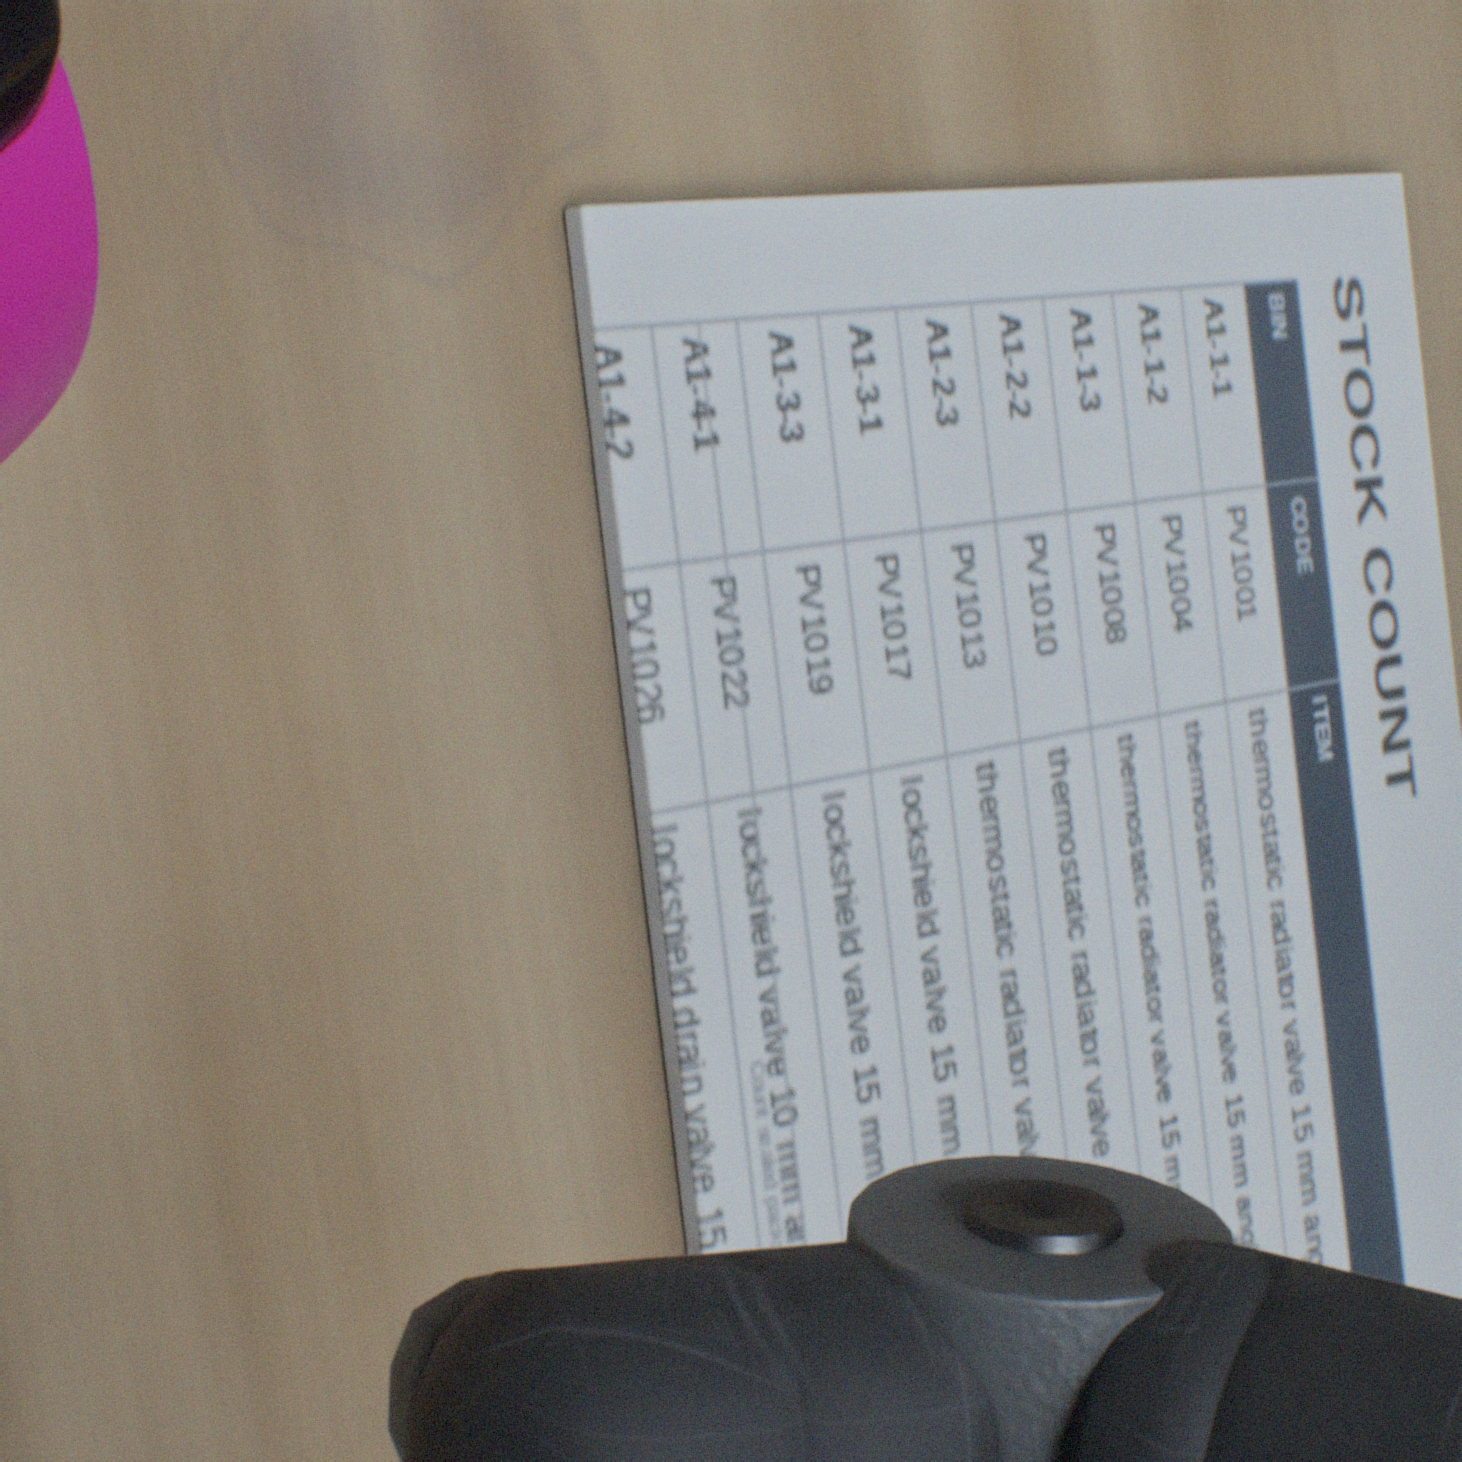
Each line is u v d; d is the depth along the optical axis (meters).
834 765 0.307
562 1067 0.289
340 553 0.276
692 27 0.303
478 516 0.285
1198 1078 0.338
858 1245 0.125
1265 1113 0.344
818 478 0.308
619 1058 0.293
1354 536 0.357
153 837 0.263
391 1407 0.126
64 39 0.261
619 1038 0.293
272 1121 0.270
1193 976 0.338
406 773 0.279
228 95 0.271
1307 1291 0.121
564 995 0.289
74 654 0.260
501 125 0.289
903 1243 0.124
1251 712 0.345
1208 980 0.339
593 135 0.295
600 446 0.292
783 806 0.303
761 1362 0.120
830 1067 0.306
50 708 0.258
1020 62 0.330
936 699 0.316
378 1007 0.277
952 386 0.319
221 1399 0.265
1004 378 0.324
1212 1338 0.120
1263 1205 0.344
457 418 0.284
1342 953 0.353
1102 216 0.334
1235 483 0.345
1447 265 0.374
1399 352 0.364
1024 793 0.323
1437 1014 0.363
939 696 0.316
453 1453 0.119
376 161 0.280
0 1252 0.253
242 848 0.269
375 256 0.279
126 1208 0.261
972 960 0.318
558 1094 0.288
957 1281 0.122
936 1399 0.121
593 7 0.296
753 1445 0.119
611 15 0.297
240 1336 0.267
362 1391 0.274
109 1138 0.260
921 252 0.317
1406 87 0.370
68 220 0.178
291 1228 0.270
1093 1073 0.328
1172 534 0.339
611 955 0.293
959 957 0.317
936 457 0.317
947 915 0.316
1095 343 0.332
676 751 0.295
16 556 0.257
